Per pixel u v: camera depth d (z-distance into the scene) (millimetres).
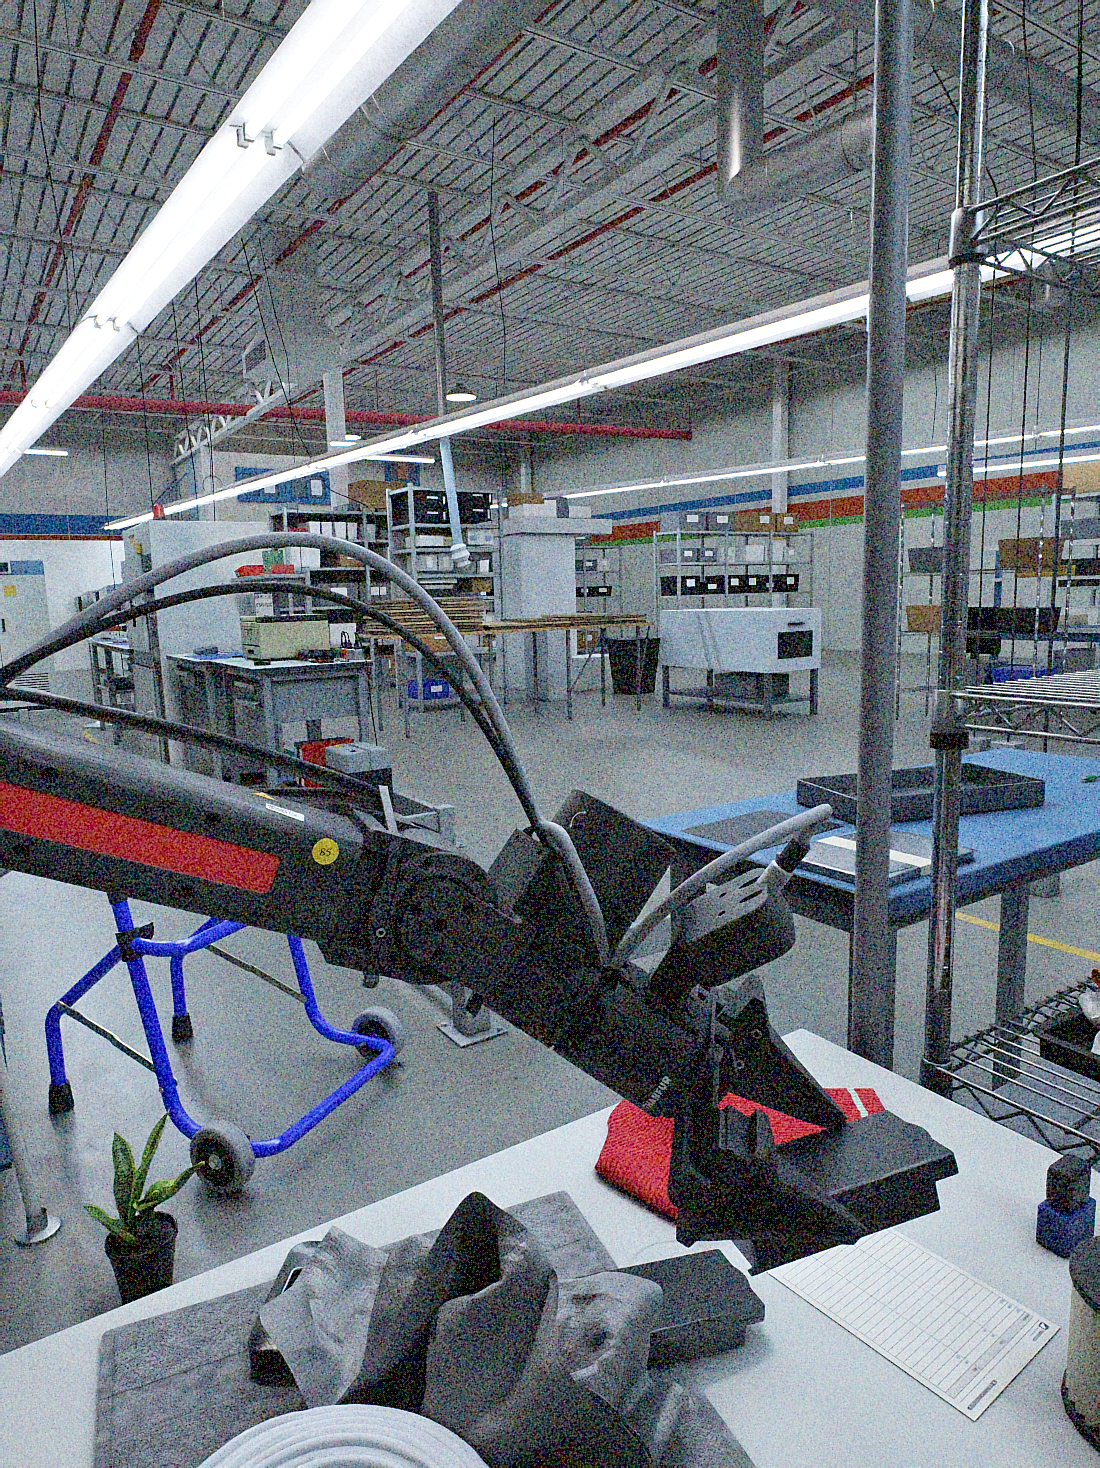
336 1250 579
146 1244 1607
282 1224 1787
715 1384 543
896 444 860
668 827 1353
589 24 7069
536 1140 790
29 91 7695
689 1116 416
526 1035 2524
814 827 407
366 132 4504
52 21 6888
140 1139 2085
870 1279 620
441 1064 2381
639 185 9901
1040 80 4386
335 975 2964
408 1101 2211
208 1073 2369
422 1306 495
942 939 950
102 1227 1793
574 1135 796
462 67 3906
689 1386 537
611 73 7746
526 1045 2468
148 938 2036
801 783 1463
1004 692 902
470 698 412
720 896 437
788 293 13693
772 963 2960
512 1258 485
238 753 419
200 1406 532
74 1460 506
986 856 1166
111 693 7939
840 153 4971
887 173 825
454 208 10353
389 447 9459
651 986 438
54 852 340
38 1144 2077
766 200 5446
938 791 933
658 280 12954
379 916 388
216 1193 1887
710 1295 577
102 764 347
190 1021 2573
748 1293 581
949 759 921
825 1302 601
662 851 438
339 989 2857
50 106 8008
